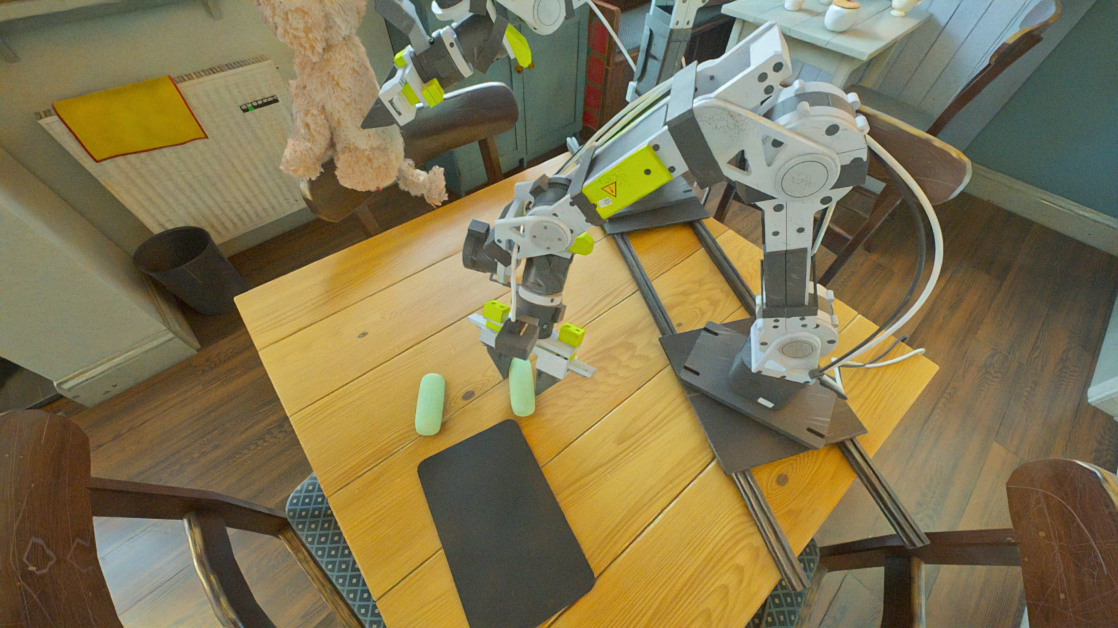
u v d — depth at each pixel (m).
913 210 0.362
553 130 2.223
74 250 1.169
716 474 0.557
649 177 0.350
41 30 1.130
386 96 0.494
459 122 0.903
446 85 0.556
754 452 0.549
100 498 0.496
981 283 1.851
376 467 0.548
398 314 0.699
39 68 1.166
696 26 2.338
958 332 1.681
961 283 1.847
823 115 0.291
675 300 0.737
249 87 1.443
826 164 0.302
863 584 1.144
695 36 2.386
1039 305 1.783
